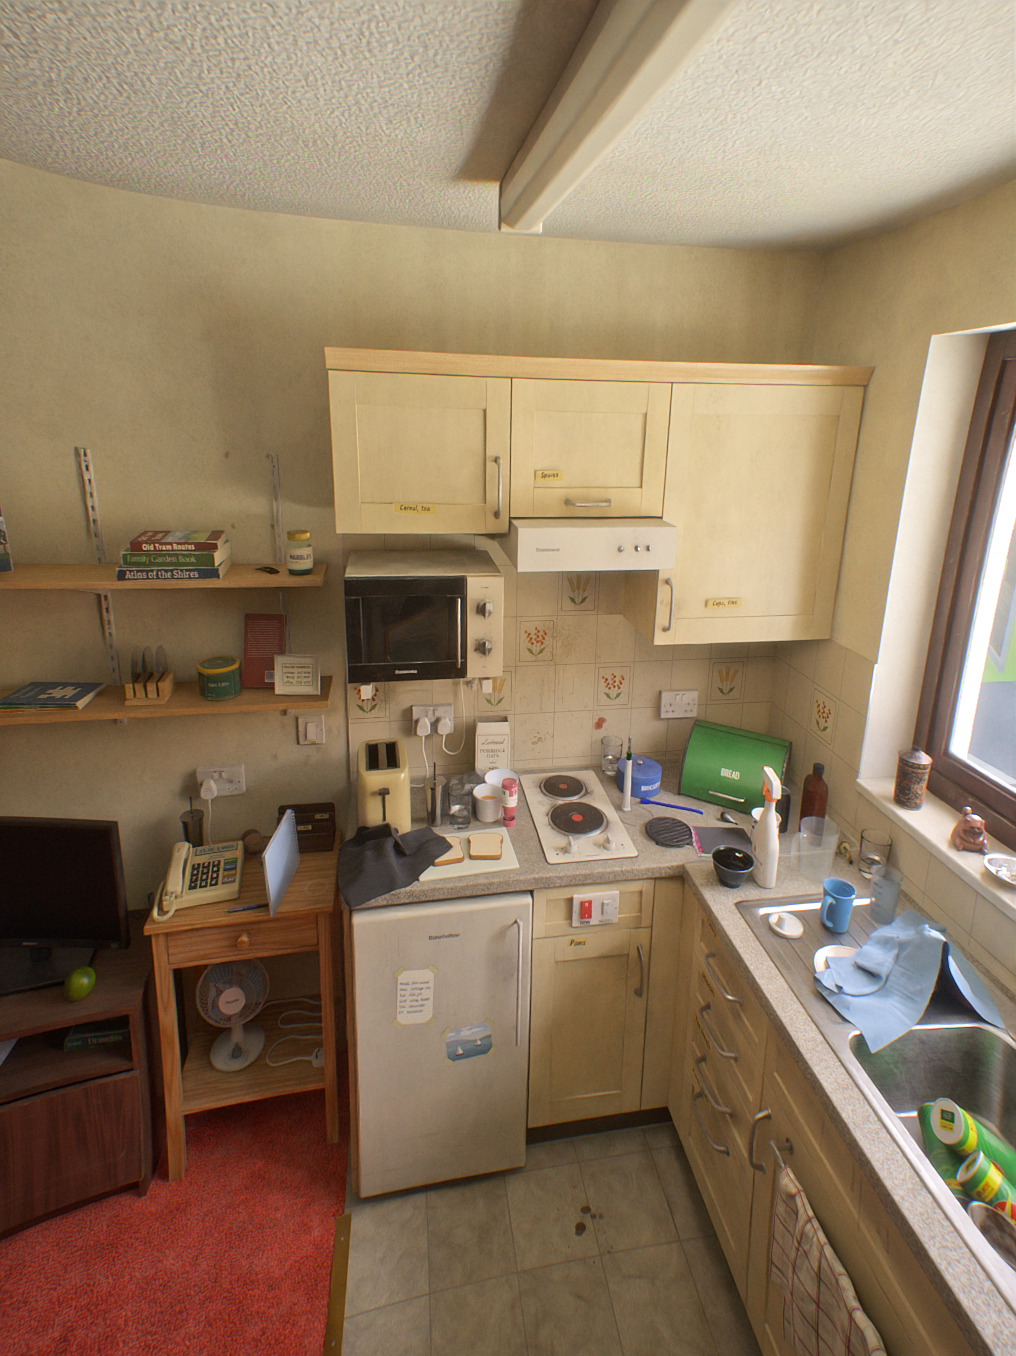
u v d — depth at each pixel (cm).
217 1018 235.1
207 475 222.9
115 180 194.1
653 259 232.0
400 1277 209.7
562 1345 198.0
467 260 221.7
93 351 209.9
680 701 268.6
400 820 219.8
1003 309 177.6
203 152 160.3
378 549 237.0
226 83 123.7
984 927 185.0
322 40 105.4
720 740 253.7
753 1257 187.6
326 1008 230.2
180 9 104.5
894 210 191.6
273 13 100.6
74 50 125.0
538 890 212.1
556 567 204.1
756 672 275.2
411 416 199.7
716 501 222.7
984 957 185.6
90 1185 224.8
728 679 273.6
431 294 222.1
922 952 171.1
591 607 256.1
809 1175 160.1
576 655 259.6
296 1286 208.9
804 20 98.4
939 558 214.9
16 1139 216.7
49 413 211.8
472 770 263.0
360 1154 219.0
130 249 205.8
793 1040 160.5
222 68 118.6
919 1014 166.4
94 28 116.1
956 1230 130.3
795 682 262.2
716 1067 204.8
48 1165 220.6
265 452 224.3
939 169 162.1
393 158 153.2
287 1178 233.4
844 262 232.7
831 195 175.0
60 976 221.7
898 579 214.2
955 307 190.4
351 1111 221.9
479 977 212.0
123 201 203.2
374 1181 222.3
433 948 206.7
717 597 230.7
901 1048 166.2
